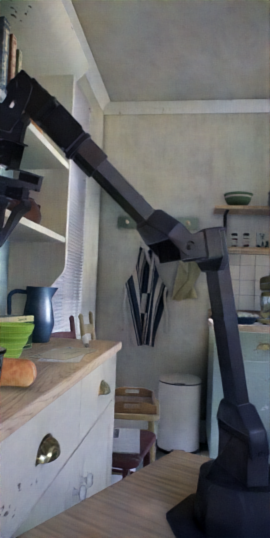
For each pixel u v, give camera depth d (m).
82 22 2.411
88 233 3.081
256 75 2.902
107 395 1.473
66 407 0.961
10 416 0.614
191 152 3.354
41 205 1.680
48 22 1.367
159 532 0.635
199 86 3.087
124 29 2.459
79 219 2.676
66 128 0.554
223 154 3.321
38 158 1.545
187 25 2.399
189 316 3.306
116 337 3.374
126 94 3.258
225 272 0.633
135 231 3.387
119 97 3.313
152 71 2.908
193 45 2.587
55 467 0.893
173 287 3.331
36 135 1.318
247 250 3.052
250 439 0.604
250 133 3.301
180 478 0.827
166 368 3.313
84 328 2.315
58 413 0.901
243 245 3.108
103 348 1.413
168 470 0.862
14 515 0.681
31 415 0.694
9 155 0.583
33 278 1.673
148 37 2.526
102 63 2.833
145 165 3.398
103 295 3.401
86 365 1.075
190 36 2.499
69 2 2.233
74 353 1.241
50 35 1.433
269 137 3.281
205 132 3.346
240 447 0.628
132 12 2.308
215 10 2.263
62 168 1.658
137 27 2.436
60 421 0.917
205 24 2.383
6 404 0.675
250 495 0.593
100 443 1.406
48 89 1.695
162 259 0.659
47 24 1.374
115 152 3.434
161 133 3.391
